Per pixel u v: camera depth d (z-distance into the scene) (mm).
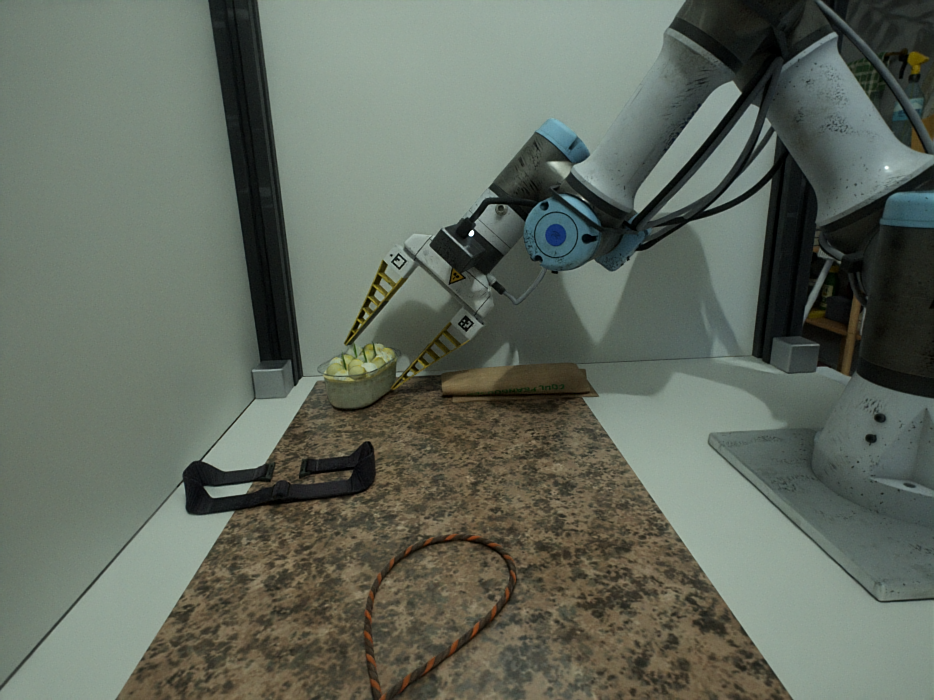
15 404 300
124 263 409
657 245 722
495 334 743
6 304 297
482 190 692
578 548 373
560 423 569
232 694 273
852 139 452
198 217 538
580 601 326
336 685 276
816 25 448
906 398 373
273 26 631
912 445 373
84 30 376
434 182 686
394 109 661
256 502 436
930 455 366
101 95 391
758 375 691
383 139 670
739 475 460
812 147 469
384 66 648
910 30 2424
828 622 306
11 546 294
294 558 373
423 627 310
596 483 453
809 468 444
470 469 482
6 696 278
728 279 739
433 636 304
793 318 716
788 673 276
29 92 322
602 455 499
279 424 592
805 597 325
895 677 272
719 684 270
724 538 380
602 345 755
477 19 640
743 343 764
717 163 698
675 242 722
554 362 758
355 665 287
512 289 727
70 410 343
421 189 687
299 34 635
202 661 293
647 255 724
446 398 647
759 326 746
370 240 701
